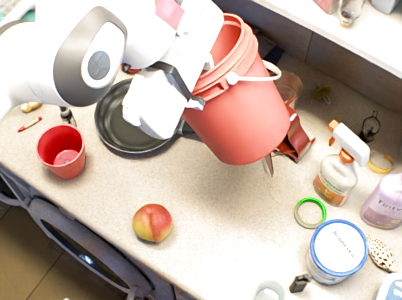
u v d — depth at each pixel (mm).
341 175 1094
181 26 713
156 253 1169
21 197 1762
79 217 1212
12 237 2129
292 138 1195
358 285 1129
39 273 2064
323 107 1323
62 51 550
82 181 1246
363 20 885
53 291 2033
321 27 878
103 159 1269
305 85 1351
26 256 2094
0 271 2067
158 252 1170
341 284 1131
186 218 1203
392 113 1313
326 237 1070
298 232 1184
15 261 2085
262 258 1160
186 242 1179
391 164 1252
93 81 573
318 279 1119
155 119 717
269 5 911
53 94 571
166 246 1176
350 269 1040
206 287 1135
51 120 1318
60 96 569
